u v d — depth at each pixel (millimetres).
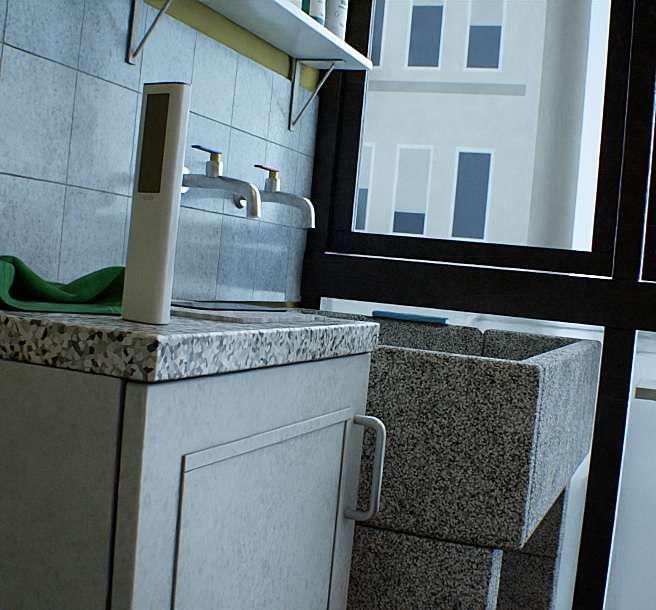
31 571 644
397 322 1884
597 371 1748
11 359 651
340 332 923
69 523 633
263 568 819
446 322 1858
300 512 887
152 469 629
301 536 896
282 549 855
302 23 1593
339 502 981
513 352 1799
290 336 809
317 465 917
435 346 1853
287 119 1873
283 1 1497
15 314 670
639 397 1559
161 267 698
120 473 620
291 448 852
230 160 1668
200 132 1560
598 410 1809
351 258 1980
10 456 650
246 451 758
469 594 1072
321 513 941
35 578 643
